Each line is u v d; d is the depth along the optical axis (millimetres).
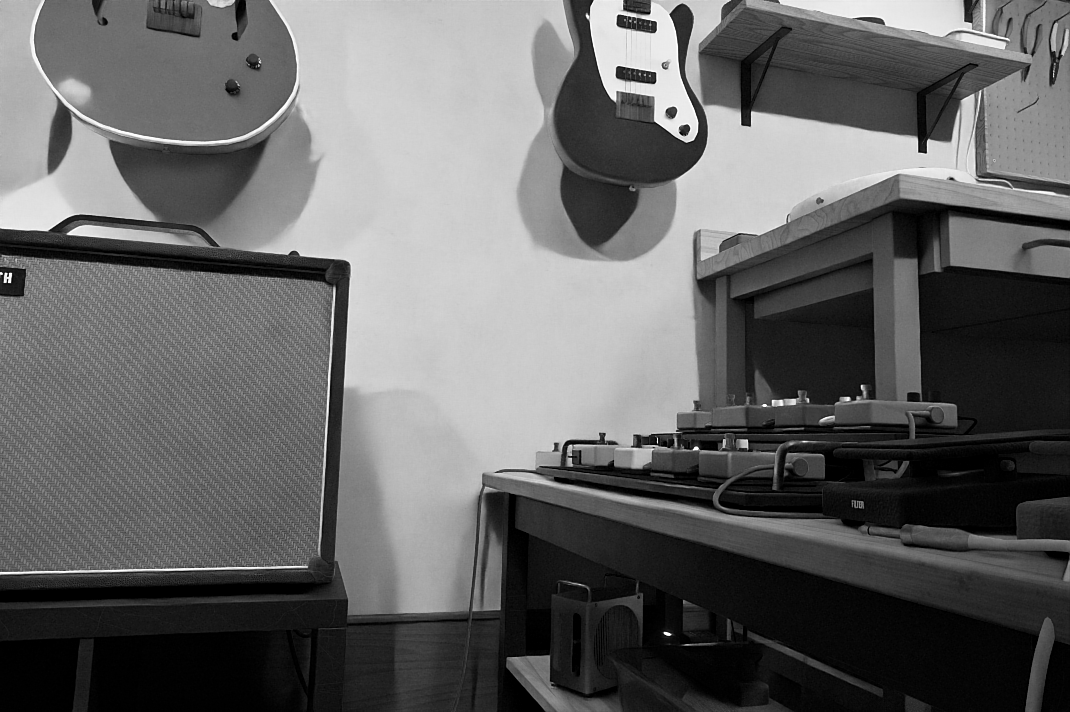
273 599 1007
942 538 468
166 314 1037
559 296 1606
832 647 570
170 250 1033
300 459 1068
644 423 1630
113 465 1001
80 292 1010
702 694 1215
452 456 1511
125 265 1029
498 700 1415
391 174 1533
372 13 1555
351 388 1471
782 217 1776
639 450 975
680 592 799
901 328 1147
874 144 1868
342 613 1019
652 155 1524
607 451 1085
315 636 1093
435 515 1491
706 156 1736
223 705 1347
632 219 1670
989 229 1160
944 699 471
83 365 1003
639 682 1251
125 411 1011
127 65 1262
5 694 1261
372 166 1524
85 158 1382
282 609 999
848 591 557
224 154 1449
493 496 1526
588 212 1643
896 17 1925
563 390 1588
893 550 461
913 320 1154
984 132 1932
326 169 1498
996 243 1161
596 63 1512
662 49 1553
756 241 1459
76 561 979
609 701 1170
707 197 1726
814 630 591
